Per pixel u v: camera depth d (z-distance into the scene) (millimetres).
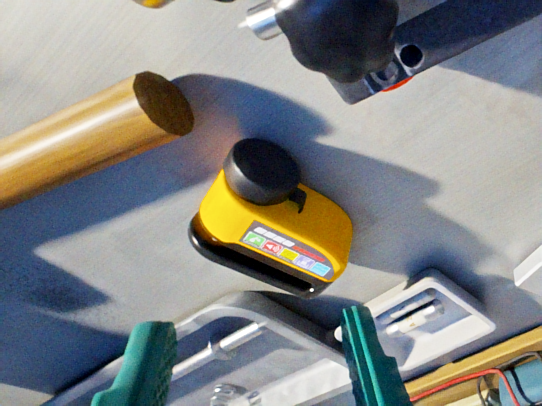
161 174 253
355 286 336
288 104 226
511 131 246
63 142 201
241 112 228
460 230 300
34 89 213
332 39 102
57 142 201
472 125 242
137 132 199
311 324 357
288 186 230
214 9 193
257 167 223
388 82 165
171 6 191
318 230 251
